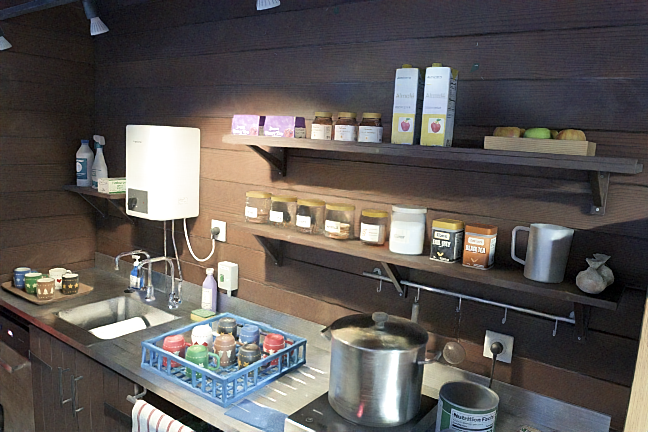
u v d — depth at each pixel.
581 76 1.322
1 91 2.314
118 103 2.574
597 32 1.289
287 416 1.429
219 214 2.197
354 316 1.456
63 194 2.626
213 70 2.140
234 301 2.170
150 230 2.506
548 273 1.279
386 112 1.674
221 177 2.168
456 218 1.565
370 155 1.725
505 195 1.470
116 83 2.570
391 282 1.727
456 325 1.596
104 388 1.760
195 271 2.328
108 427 1.771
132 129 2.139
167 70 2.320
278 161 1.912
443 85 1.331
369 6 1.675
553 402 1.425
